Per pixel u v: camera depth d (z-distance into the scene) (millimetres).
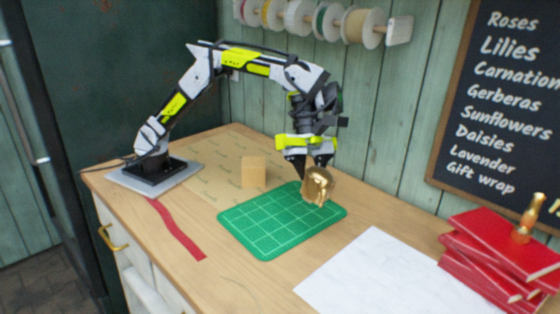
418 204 967
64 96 1040
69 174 1138
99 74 1087
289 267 754
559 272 638
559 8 613
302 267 755
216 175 1082
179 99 889
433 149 866
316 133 780
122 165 1120
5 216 1776
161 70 1226
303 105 769
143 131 977
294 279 725
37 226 1904
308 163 1169
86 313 1648
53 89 1014
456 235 737
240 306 663
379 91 943
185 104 892
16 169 1735
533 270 613
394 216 925
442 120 827
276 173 1104
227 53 794
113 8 1048
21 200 1802
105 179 1043
